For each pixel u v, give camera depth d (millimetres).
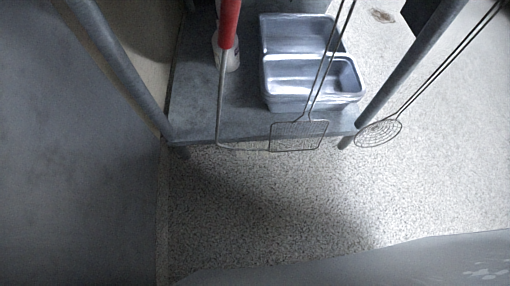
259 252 757
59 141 303
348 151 931
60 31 293
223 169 876
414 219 817
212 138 710
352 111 776
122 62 377
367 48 1200
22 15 213
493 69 1265
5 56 195
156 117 564
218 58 753
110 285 382
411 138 973
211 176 863
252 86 798
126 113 549
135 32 590
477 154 956
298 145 932
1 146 194
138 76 439
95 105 411
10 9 193
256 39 899
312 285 305
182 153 804
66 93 321
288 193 850
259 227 794
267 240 776
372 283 255
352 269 374
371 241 781
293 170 888
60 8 287
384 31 1286
